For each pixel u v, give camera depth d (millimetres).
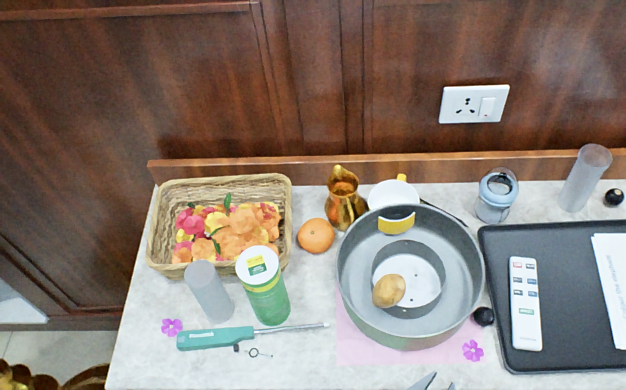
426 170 1084
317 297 989
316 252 1021
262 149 1109
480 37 869
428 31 861
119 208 1300
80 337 1925
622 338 897
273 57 911
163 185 1056
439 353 915
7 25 867
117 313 1818
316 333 950
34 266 1549
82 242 1439
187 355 941
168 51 904
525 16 835
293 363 922
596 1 811
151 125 1056
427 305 913
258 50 899
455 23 848
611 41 870
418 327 942
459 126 1041
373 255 1027
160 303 1002
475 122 1031
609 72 924
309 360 923
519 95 972
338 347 932
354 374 905
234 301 995
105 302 1761
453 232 986
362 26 856
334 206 1013
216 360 933
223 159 1090
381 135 1067
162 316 986
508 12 829
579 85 949
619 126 1033
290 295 995
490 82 947
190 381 915
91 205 1292
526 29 854
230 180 1057
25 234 1410
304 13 826
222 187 1072
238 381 910
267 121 1040
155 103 1006
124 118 1041
